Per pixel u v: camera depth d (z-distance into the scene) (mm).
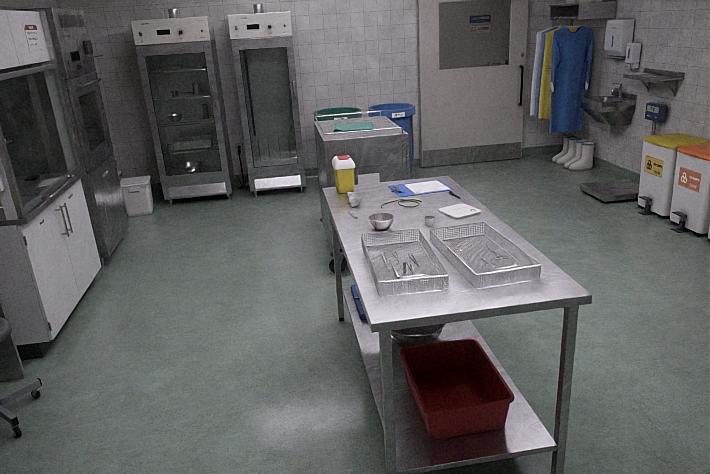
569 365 2009
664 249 4276
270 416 2722
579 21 6523
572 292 1917
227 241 4954
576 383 2827
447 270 2136
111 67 6050
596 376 2870
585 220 4940
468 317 1848
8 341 3059
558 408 2091
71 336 3551
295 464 2419
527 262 2162
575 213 5120
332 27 6261
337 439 2548
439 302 1904
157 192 6562
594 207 5241
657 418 2558
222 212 5729
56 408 2875
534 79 6472
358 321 3082
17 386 3076
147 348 3367
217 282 4176
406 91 6632
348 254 2334
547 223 4924
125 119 6252
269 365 3128
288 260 4485
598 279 3874
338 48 6347
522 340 3219
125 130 6292
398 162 3922
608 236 4574
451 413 2142
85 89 4364
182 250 4815
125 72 6088
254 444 2548
